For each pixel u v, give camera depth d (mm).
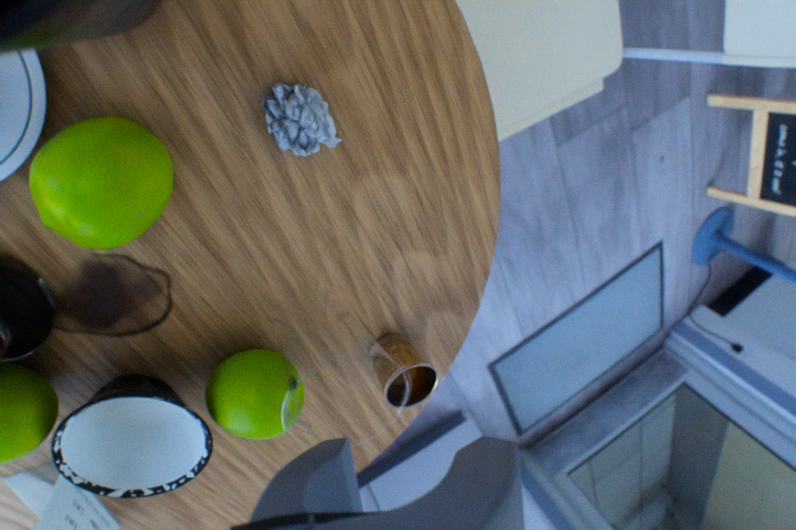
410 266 372
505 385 1781
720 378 1927
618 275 1754
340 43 271
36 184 193
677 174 1628
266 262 321
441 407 1694
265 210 303
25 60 201
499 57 620
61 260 263
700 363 2021
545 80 667
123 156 203
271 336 351
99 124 203
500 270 1478
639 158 1502
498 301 1542
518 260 1490
